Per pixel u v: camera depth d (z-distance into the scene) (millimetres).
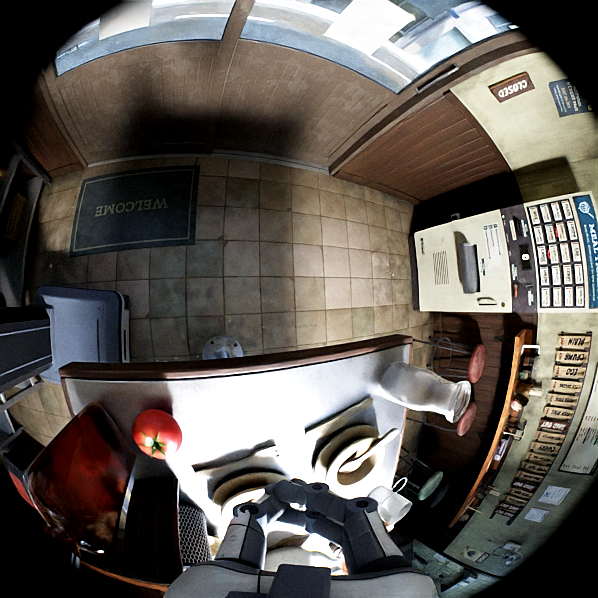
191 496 197
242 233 1143
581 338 506
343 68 524
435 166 1114
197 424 214
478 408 1293
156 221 944
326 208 1362
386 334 1552
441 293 1387
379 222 1552
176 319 999
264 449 240
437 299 1422
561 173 483
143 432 151
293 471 261
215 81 522
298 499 96
